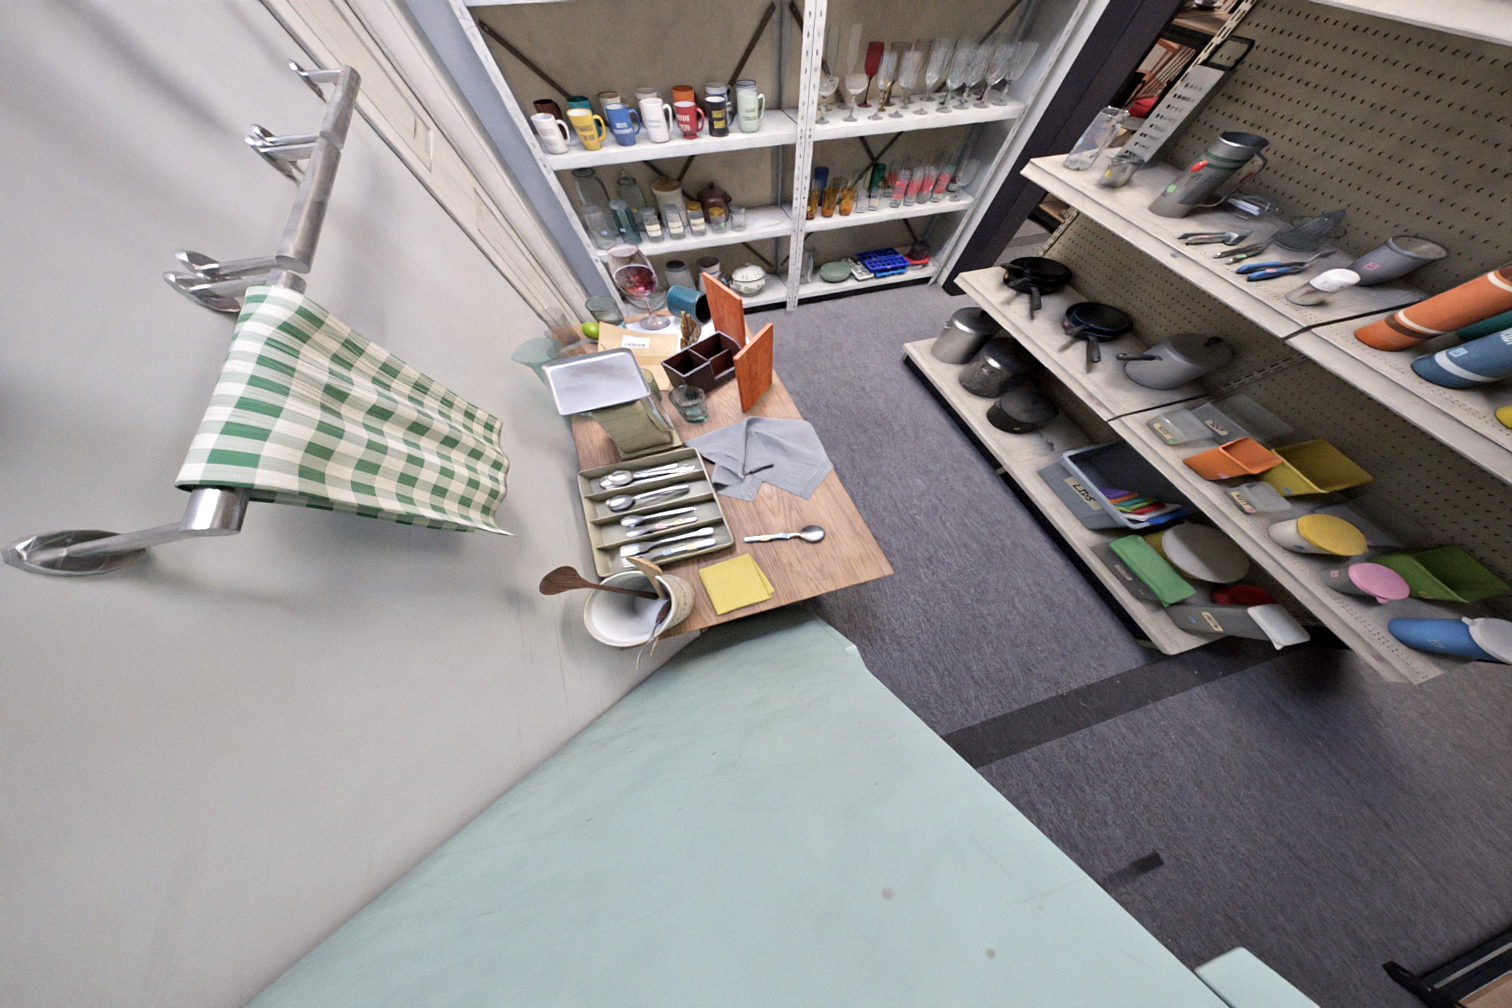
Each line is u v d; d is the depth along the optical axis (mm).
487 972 131
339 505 233
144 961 137
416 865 227
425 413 301
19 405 160
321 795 200
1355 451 871
